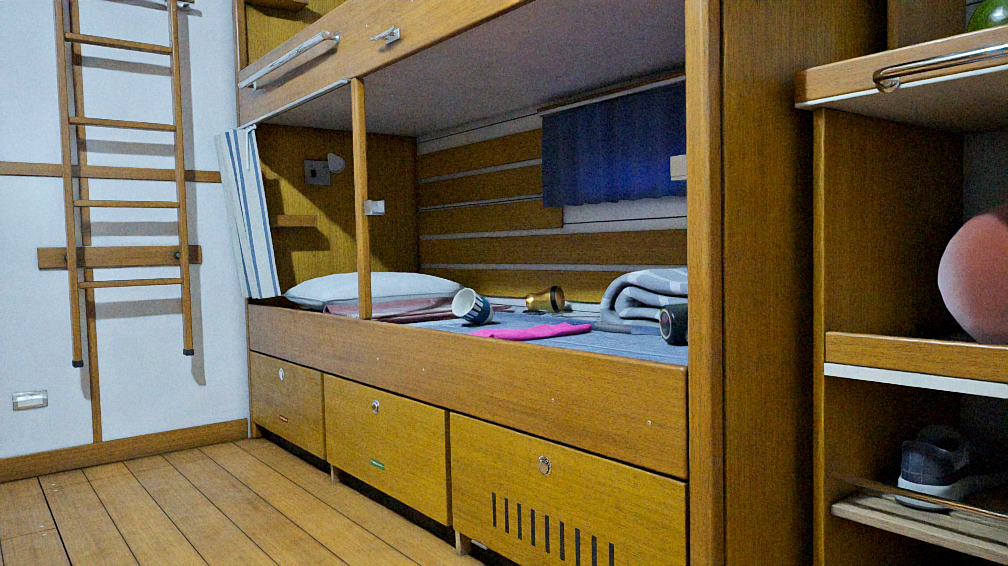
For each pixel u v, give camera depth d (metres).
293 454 2.373
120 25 2.309
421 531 1.700
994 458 1.141
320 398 2.069
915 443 1.067
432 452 1.587
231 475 2.163
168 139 2.408
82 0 2.242
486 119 2.592
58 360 2.229
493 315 1.893
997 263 0.986
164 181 2.404
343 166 2.648
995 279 0.993
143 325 2.376
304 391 2.163
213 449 2.456
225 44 2.513
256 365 2.502
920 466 1.059
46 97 2.190
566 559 1.247
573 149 2.197
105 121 2.181
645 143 1.959
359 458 1.884
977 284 1.010
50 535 1.728
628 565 1.130
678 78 1.853
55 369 2.225
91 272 2.275
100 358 2.301
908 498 1.066
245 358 2.588
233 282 2.554
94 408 2.291
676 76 1.854
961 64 0.835
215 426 2.523
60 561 1.579
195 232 2.469
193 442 2.478
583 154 2.144
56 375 2.227
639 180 1.978
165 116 2.400
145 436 2.383
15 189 2.148
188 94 2.443
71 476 2.190
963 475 1.101
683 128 1.868
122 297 2.335
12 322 2.153
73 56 2.228
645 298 1.663
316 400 2.093
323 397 2.069
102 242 2.295
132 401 2.362
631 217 2.064
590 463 1.186
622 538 1.137
